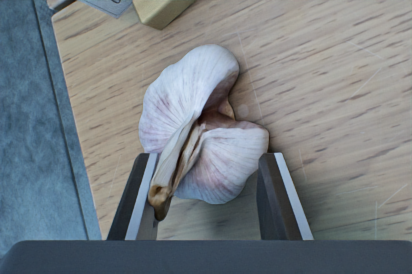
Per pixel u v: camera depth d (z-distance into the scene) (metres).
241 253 0.081
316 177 0.164
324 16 0.158
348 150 0.158
